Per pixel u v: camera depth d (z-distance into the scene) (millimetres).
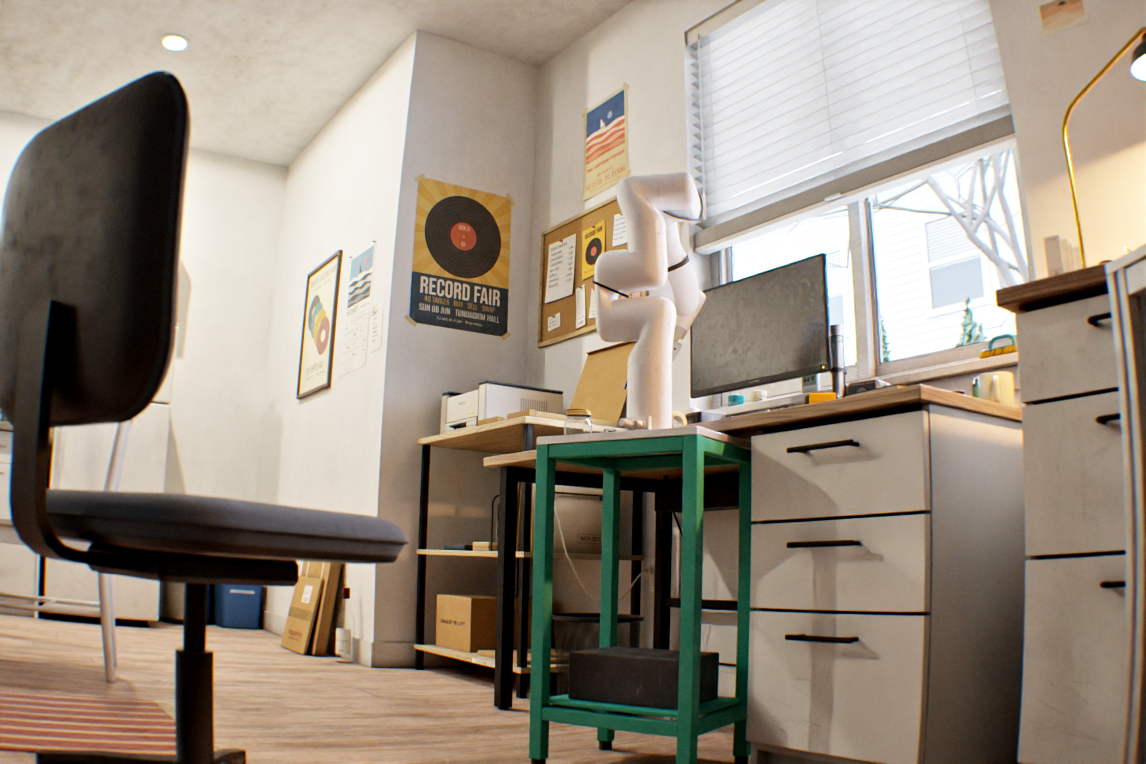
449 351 3780
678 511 2858
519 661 2810
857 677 1542
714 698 1834
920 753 1406
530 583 3733
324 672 3108
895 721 1455
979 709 1522
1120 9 1859
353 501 3715
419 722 2263
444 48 3977
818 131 2797
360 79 4355
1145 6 1797
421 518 3506
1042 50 2061
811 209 2749
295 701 2427
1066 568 1316
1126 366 1021
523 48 4083
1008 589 1623
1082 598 1281
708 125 3262
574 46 4018
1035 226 2061
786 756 1704
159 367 900
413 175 3798
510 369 3935
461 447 3620
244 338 5110
